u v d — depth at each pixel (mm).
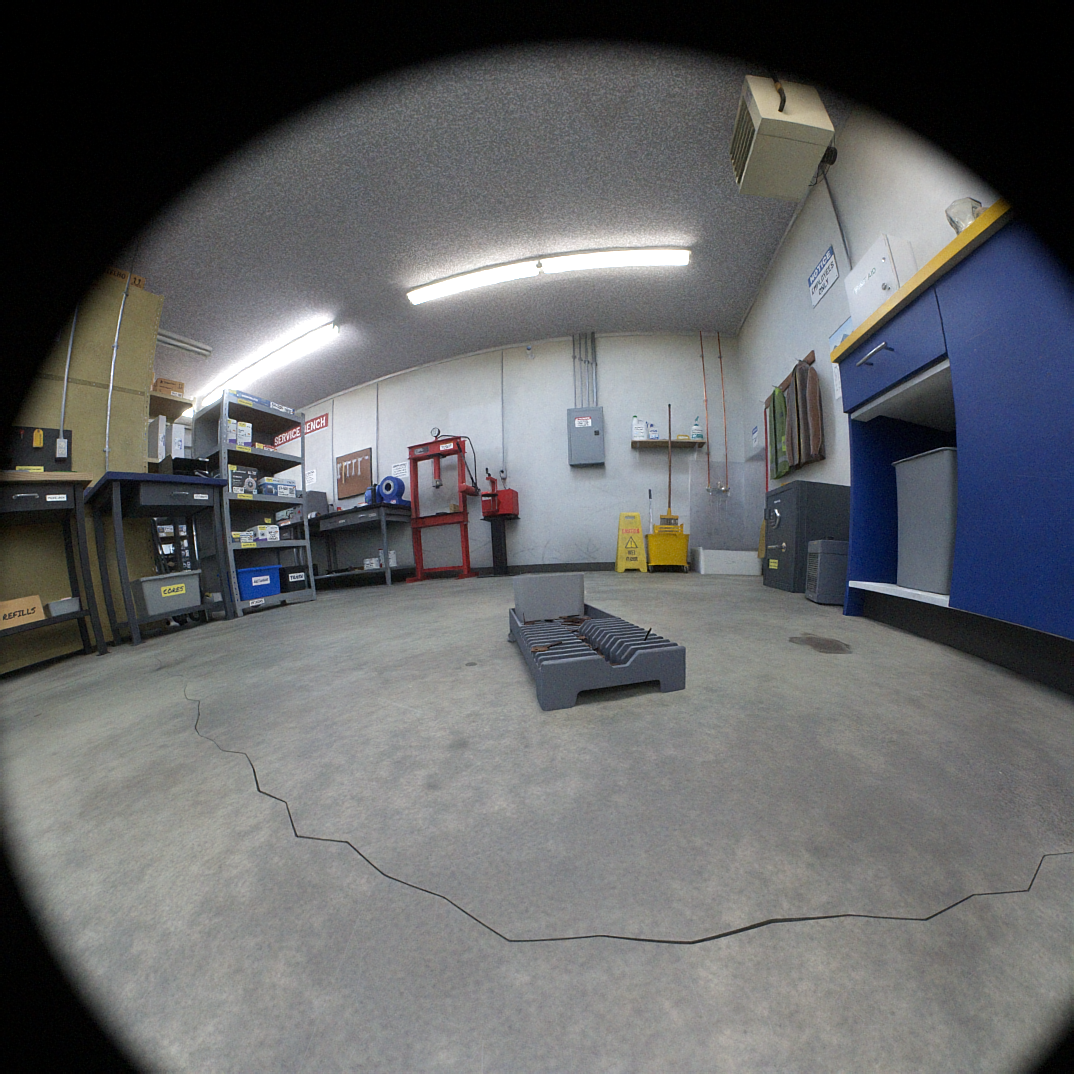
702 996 111
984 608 449
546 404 3350
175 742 288
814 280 1325
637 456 3413
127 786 192
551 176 1103
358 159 716
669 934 145
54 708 313
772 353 2178
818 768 268
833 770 262
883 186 543
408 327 2527
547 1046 93
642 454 3406
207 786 225
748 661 572
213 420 1506
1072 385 179
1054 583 294
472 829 223
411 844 204
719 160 911
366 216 1139
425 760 307
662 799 252
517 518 3624
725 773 278
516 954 136
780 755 295
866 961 107
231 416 1560
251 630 1133
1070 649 304
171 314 1127
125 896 97
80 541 698
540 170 1052
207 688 479
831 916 137
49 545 661
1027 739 235
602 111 666
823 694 419
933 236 500
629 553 3371
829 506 1469
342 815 224
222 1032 63
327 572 3755
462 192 1144
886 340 552
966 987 73
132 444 1014
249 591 1813
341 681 523
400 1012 100
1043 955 64
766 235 1448
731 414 3155
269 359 2231
